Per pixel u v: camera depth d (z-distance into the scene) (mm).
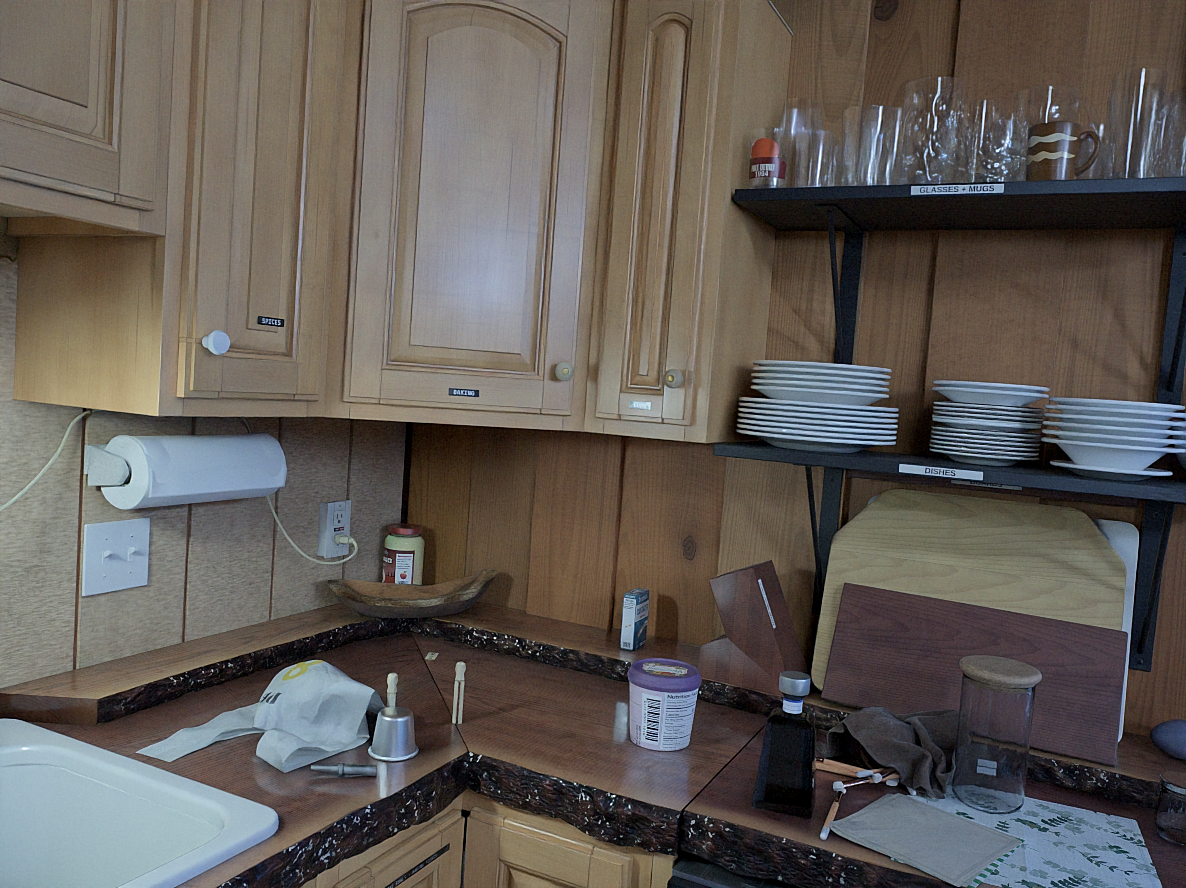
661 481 1915
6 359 1336
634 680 1426
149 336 1221
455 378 1530
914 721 1397
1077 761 1391
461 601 1947
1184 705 1507
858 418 1475
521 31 1524
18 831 1245
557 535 2004
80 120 1070
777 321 1784
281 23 1312
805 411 1494
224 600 1733
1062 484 1329
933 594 1592
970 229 1622
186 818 1139
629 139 1555
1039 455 1591
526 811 1339
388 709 1344
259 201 1306
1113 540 1527
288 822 1114
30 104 1018
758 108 1622
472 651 1864
